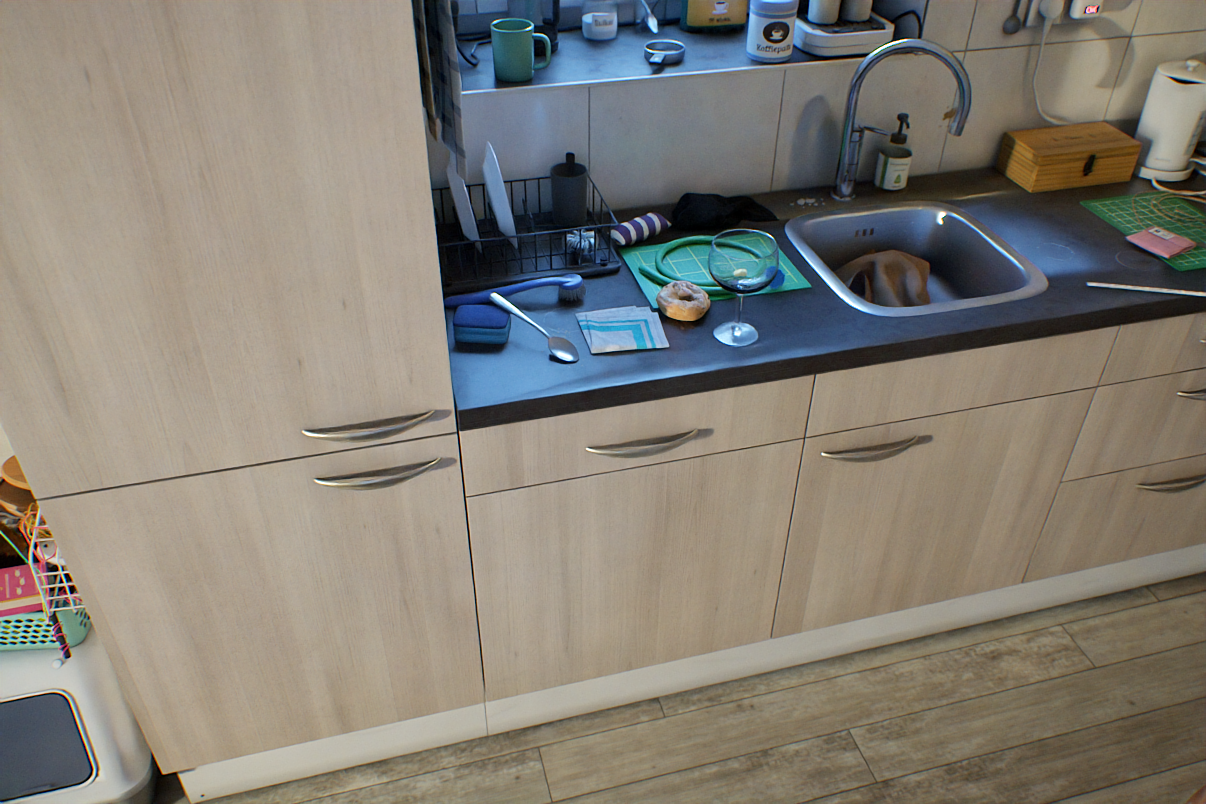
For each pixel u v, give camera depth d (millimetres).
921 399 1751
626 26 2129
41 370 1276
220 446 1418
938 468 1877
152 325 1281
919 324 1689
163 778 2005
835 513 1874
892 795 1989
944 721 2129
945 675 2225
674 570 1846
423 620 1745
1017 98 2128
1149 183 2152
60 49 1065
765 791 1994
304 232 1261
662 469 1682
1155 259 1880
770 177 2079
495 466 1578
